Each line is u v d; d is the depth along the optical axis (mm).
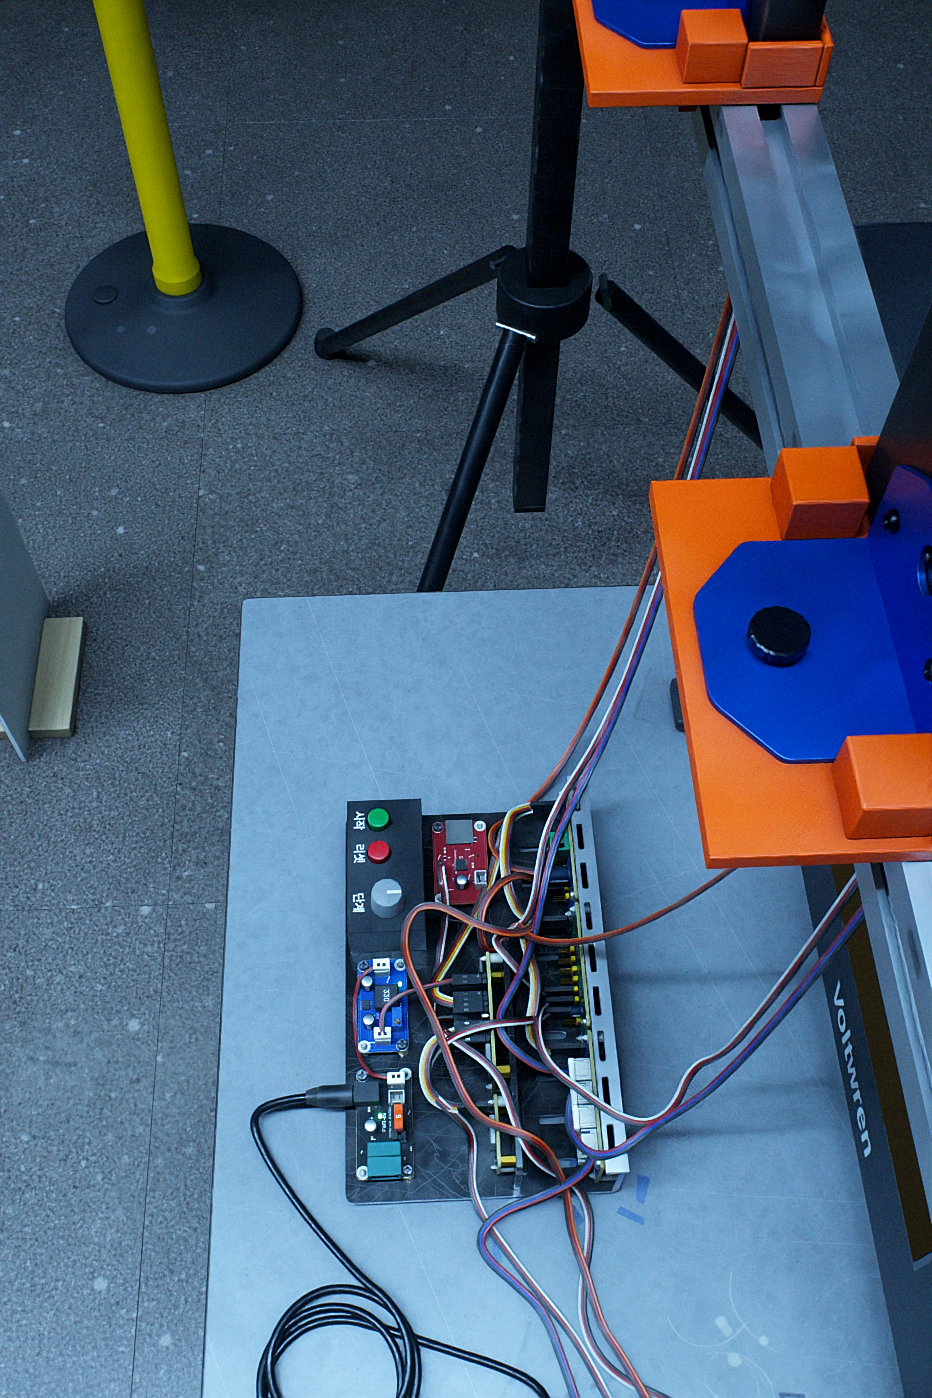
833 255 389
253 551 1525
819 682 302
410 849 678
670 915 696
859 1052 590
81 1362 1088
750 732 295
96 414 1634
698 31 413
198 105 1955
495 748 748
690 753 298
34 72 1994
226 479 1581
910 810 273
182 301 1673
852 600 314
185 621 1473
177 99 1963
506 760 744
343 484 1578
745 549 322
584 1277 601
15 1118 1190
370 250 1793
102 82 1983
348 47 2033
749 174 408
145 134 1488
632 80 422
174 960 1268
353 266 1777
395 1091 626
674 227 1822
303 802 729
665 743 750
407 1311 596
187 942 1278
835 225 396
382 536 1538
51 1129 1185
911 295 551
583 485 1580
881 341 371
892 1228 555
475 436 1137
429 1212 618
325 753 745
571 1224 608
